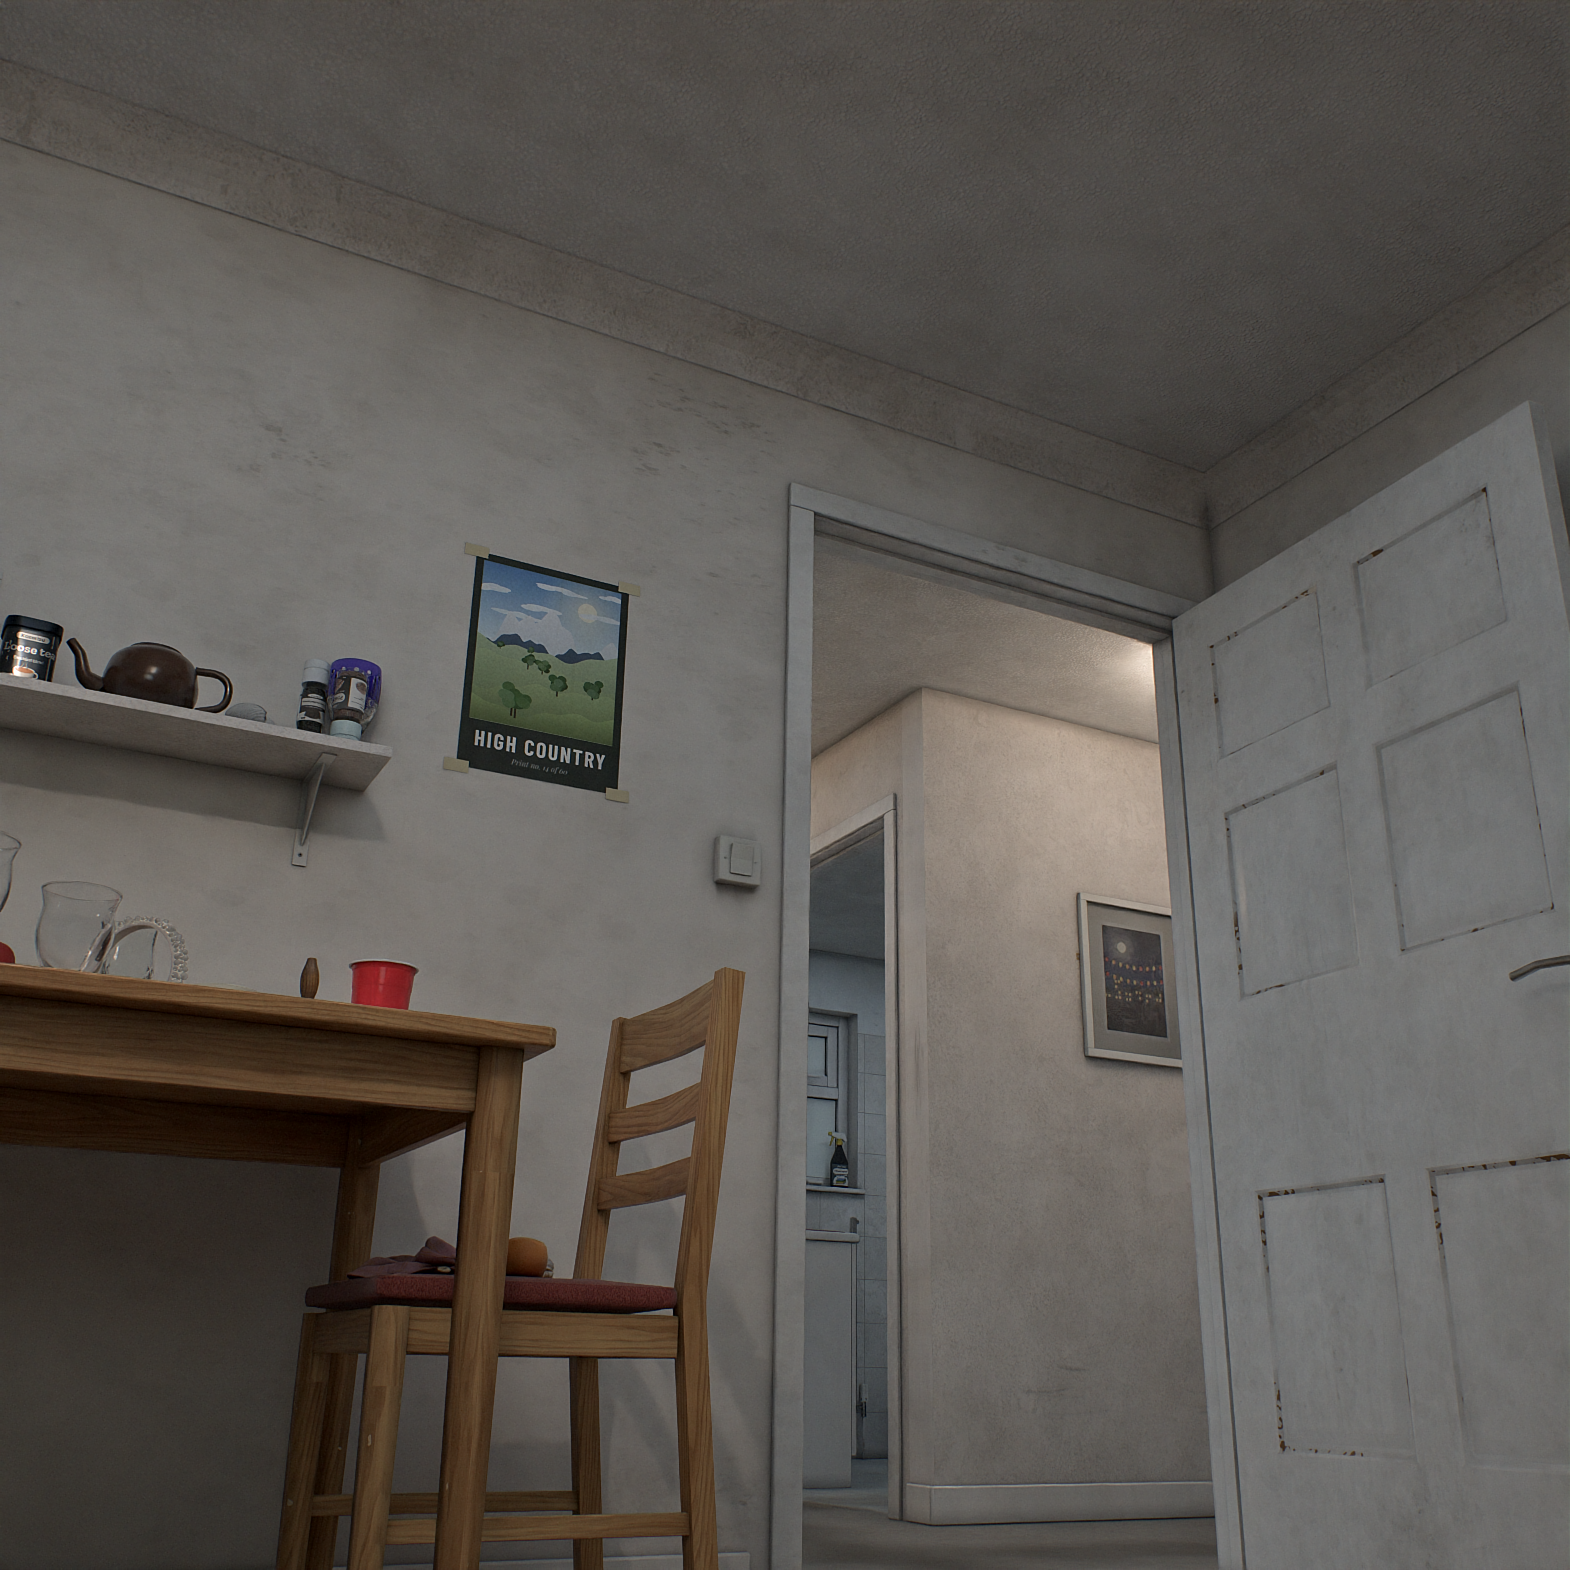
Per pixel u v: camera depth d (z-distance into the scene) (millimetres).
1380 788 2982
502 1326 1854
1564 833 2594
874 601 4398
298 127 2751
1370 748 3020
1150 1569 3228
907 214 2931
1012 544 3497
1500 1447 2515
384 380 2874
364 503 2778
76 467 2555
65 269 2650
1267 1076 3121
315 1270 2350
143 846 2421
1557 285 3012
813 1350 5513
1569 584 2695
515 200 2914
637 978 2744
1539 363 3035
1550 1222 2498
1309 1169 2978
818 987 7974
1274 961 3162
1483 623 2831
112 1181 2258
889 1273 4470
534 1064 2608
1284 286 3104
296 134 2767
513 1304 1875
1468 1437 2574
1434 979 2786
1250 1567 2943
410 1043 1792
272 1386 2274
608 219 2957
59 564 2494
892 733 5051
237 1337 2272
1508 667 2755
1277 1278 3012
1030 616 4468
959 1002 4633
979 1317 4340
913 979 4667
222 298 2771
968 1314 4327
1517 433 2825
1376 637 3060
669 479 3108
